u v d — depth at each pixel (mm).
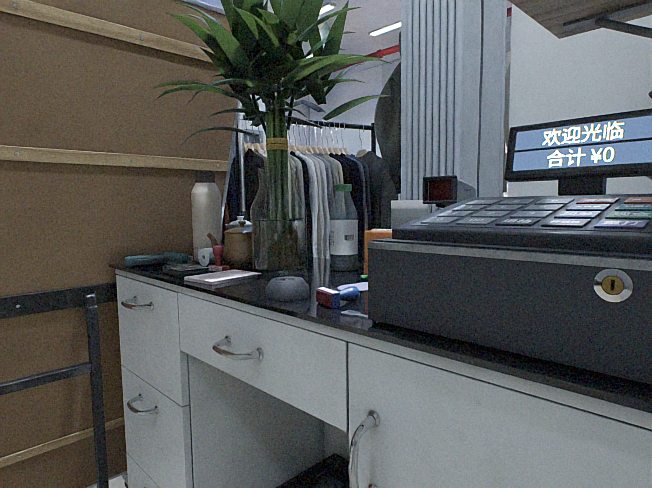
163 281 957
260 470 1126
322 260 1222
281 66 850
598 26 743
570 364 399
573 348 397
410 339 503
